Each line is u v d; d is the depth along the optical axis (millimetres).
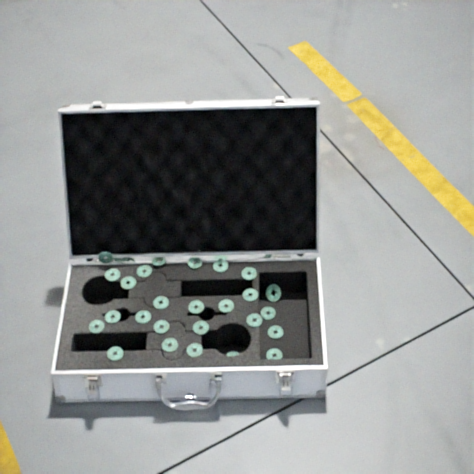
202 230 1767
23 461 1572
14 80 2272
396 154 2052
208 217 1768
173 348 1638
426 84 2214
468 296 1781
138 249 1778
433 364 1679
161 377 1606
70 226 1768
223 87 2228
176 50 2332
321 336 1647
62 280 1838
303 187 1745
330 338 1725
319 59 2290
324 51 2312
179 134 1716
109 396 1638
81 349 1687
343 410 1621
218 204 1757
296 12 2428
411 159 2040
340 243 1882
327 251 1868
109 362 1624
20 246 1902
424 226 1906
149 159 1730
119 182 1749
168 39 2365
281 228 1765
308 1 2461
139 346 1683
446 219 1918
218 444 1584
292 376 1606
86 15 2449
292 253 1772
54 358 1630
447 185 1983
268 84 2230
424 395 1636
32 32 2405
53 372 1611
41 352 1723
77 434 1604
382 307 1770
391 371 1672
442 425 1594
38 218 1954
